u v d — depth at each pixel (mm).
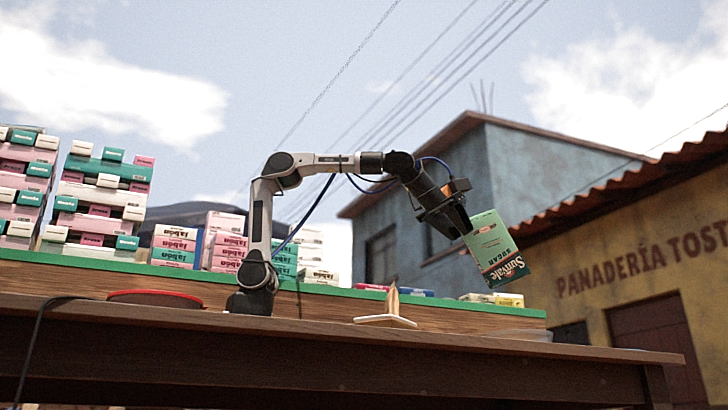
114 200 1401
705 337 4894
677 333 5209
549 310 6551
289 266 1519
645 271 5558
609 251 5997
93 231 1350
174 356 945
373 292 1524
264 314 1183
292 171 1339
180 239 1431
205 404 1393
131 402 1332
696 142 4806
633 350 1287
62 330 897
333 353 1056
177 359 945
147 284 1304
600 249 6108
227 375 965
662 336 5332
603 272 6003
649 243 5596
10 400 1241
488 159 8264
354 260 11487
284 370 1007
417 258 9369
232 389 1433
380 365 1083
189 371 944
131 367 912
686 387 5019
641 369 1328
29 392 1262
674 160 5164
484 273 1316
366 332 1047
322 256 1680
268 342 1017
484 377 1161
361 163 1334
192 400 1386
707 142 4817
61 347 886
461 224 1308
